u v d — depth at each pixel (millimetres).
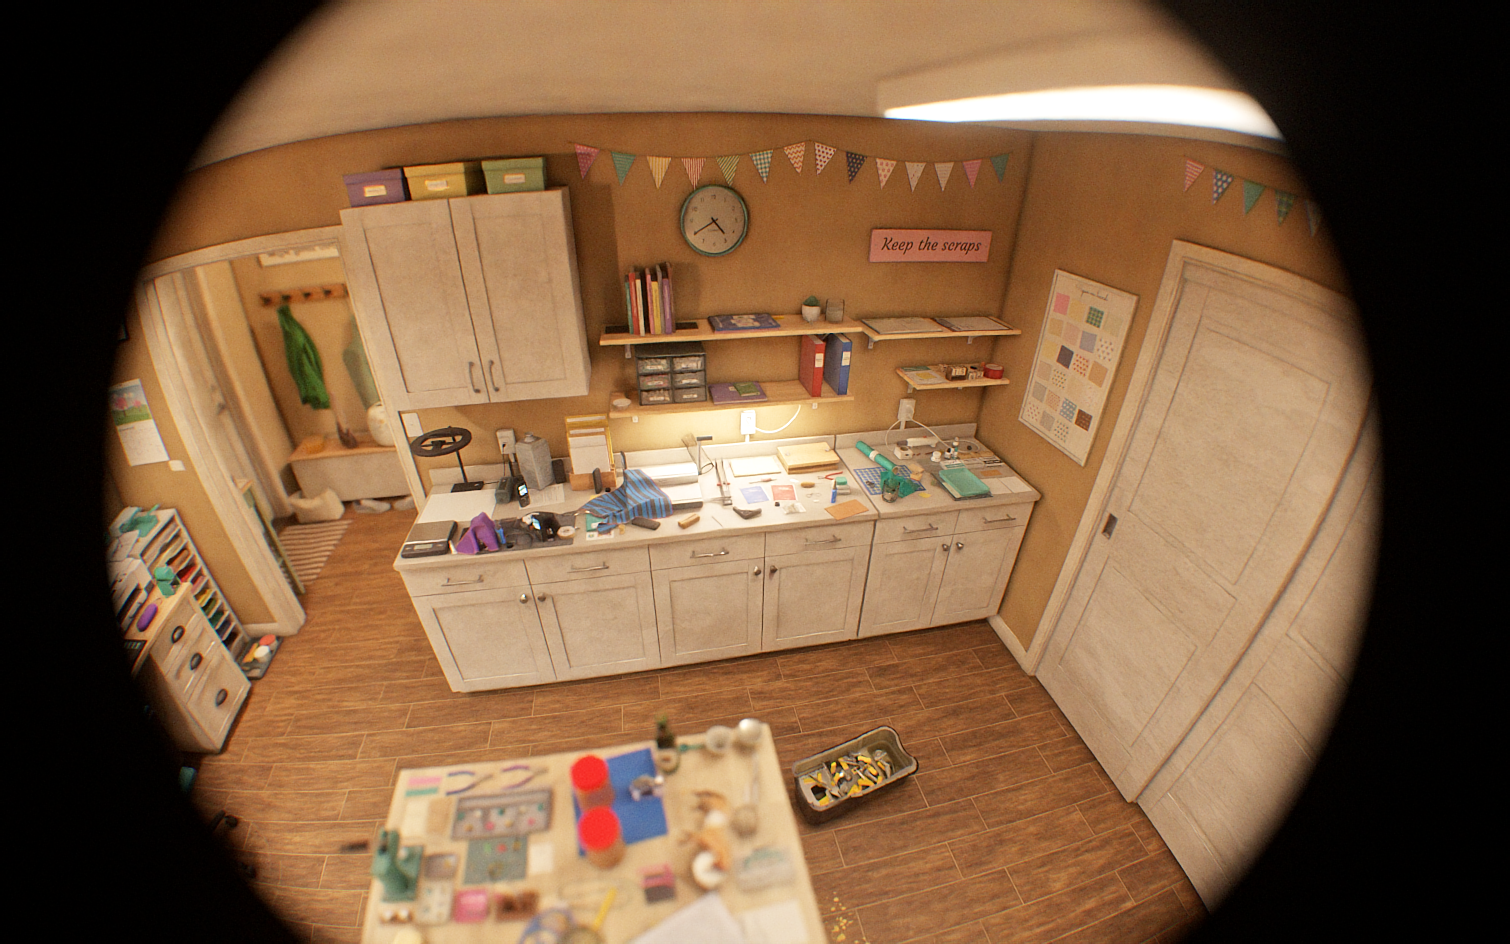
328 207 1932
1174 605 1882
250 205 1850
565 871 1178
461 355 2035
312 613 3055
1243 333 1532
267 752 2259
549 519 2224
